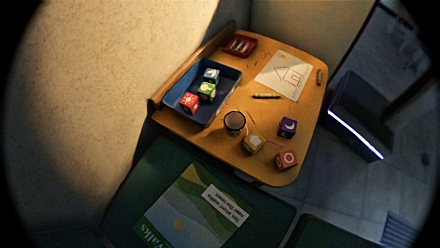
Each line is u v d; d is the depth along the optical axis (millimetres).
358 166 823
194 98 416
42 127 172
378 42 1469
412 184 697
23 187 146
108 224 368
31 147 158
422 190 650
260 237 354
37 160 174
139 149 475
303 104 447
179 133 425
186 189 410
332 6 434
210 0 400
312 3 475
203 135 419
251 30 768
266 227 364
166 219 377
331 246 320
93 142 299
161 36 336
